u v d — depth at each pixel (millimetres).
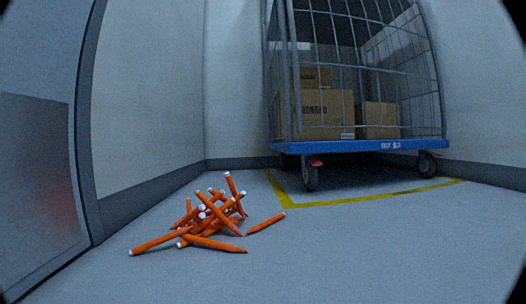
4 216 99
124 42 382
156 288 203
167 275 235
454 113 608
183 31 824
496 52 291
